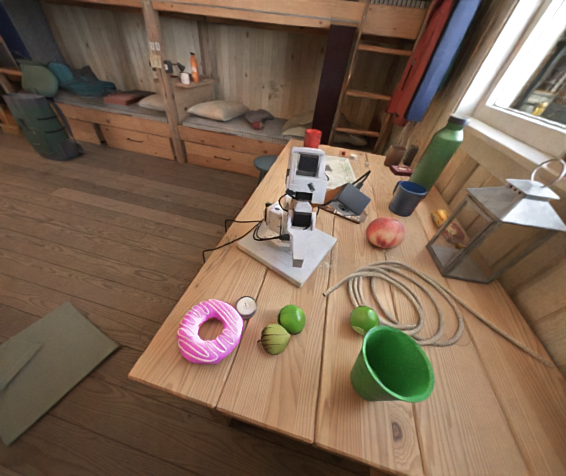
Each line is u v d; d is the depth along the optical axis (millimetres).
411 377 273
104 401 839
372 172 939
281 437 811
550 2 667
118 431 781
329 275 481
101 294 1171
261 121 2377
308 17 1414
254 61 2402
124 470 713
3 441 735
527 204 386
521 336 411
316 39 2158
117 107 2299
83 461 719
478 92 863
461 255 462
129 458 734
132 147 2498
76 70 2478
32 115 1925
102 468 712
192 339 317
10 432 742
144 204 1812
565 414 321
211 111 2200
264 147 2110
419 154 1180
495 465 272
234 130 2118
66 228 1515
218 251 500
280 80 2456
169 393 302
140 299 1171
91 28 2592
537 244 411
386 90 2210
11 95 1940
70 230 1505
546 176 468
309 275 464
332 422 288
